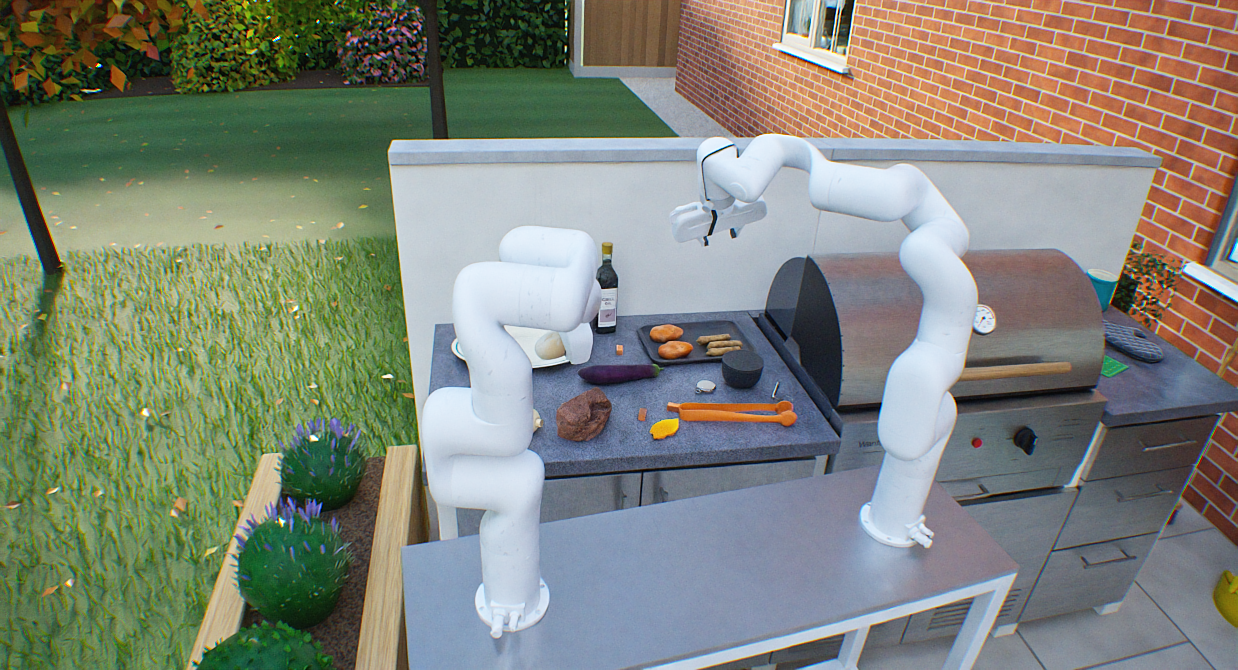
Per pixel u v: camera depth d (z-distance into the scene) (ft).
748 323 6.922
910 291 5.551
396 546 6.452
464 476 3.427
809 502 4.781
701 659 3.795
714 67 28.350
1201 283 8.808
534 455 3.533
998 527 6.245
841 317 5.379
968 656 4.657
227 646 4.634
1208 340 8.740
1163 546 8.376
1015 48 12.045
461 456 3.474
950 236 3.761
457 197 6.190
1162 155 9.281
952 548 4.422
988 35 12.714
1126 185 7.184
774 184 6.587
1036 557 6.573
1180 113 8.916
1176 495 6.543
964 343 3.841
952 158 6.689
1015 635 7.261
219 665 4.485
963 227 3.916
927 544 4.314
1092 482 6.188
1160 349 6.547
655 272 6.832
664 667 3.740
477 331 3.000
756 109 24.269
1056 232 7.327
